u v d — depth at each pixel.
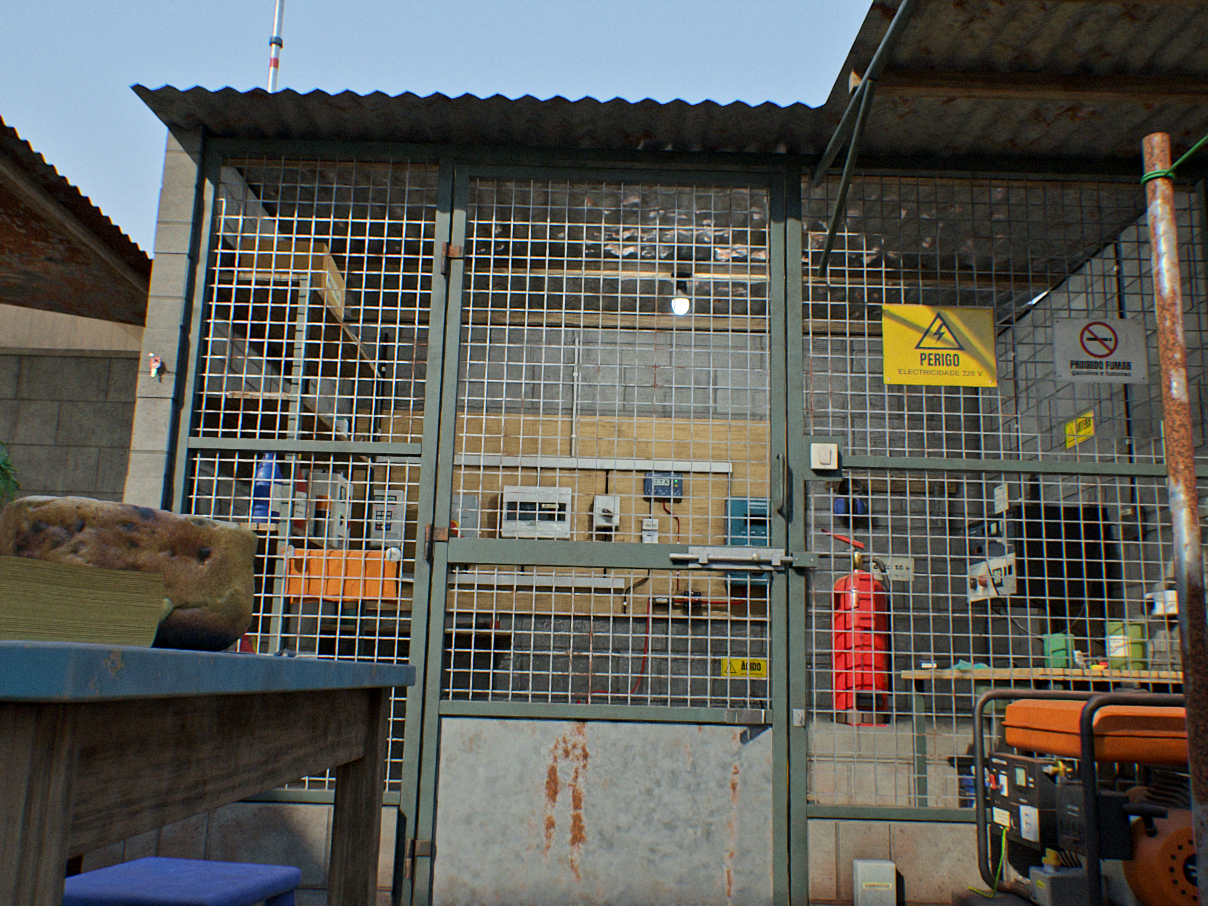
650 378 4.881
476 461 4.762
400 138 3.037
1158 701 2.018
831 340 4.917
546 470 4.781
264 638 3.681
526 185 3.322
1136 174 3.000
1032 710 2.355
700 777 2.699
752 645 4.653
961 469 2.838
